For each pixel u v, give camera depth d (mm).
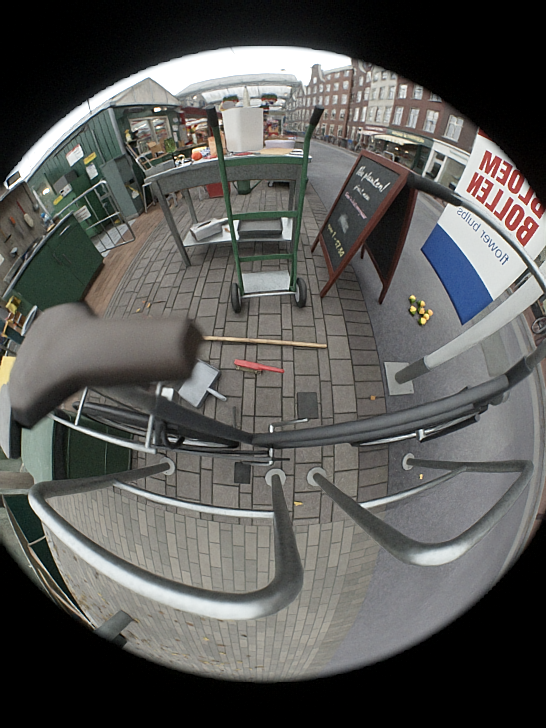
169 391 373
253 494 831
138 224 1917
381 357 1085
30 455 288
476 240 309
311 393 624
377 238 989
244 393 1025
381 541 216
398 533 205
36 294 717
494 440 767
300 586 138
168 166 600
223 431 357
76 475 433
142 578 96
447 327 1177
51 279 854
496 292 293
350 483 832
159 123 2125
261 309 1220
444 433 398
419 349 1102
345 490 819
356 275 1344
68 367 85
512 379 134
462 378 1007
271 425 688
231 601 97
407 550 148
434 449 847
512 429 744
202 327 1181
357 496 804
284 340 1135
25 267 496
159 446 559
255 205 1839
